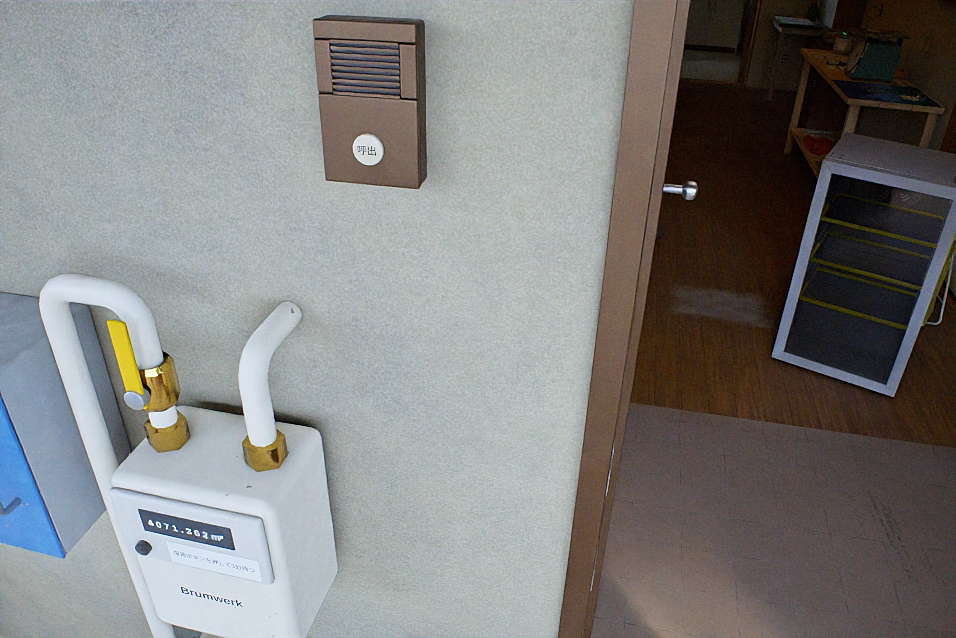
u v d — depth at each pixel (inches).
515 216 25.26
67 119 27.21
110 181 28.21
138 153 27.28
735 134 227.85
